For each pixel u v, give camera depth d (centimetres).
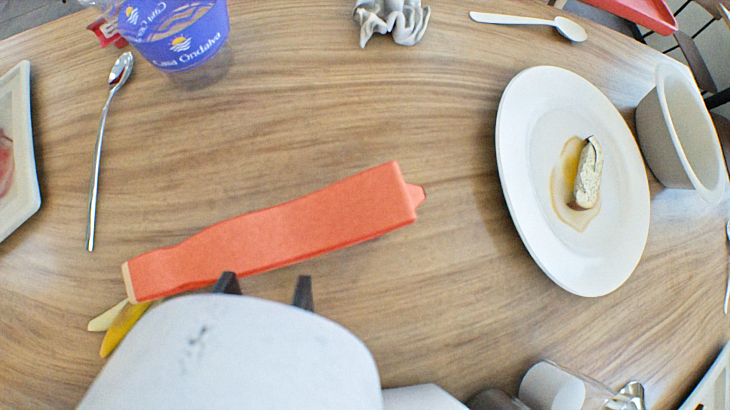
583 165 18.0
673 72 19.1
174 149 15.9
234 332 5.2
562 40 23.1
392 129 18.0
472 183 18.1
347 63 18.6
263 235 10.8
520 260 17.6
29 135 13.1
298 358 5.1
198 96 16.7
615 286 16.3
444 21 20.7
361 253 16.3
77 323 12.7
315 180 16.7
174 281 10.7
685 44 92.8
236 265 10.4
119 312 12.4
